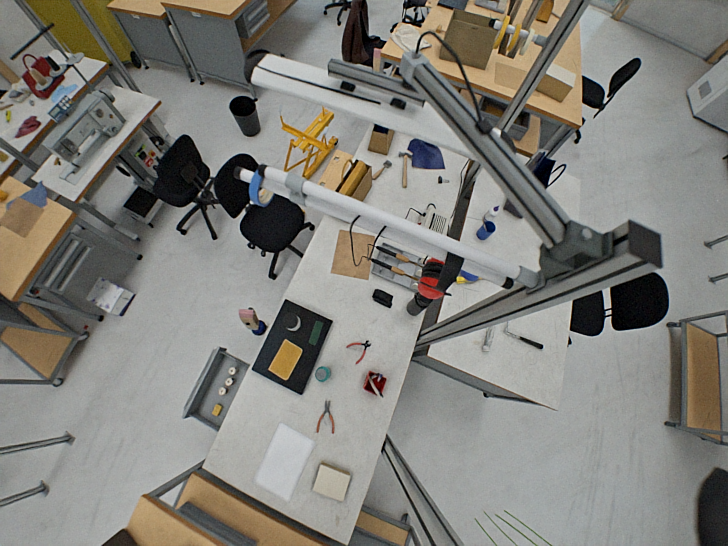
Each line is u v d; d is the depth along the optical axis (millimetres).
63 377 1957
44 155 2729
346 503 1164
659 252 339
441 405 2012
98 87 3121
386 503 1777
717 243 2507
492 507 1774
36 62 1875
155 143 2179
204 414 1452
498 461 1881
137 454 1809
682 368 1998
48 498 1649
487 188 1786
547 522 1735
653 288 1467
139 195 2359
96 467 1755
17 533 1549
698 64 3931
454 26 1553
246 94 3081
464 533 1716
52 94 2030
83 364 2003
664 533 1680
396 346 1417
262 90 3110
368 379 1353
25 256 1513
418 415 1984
